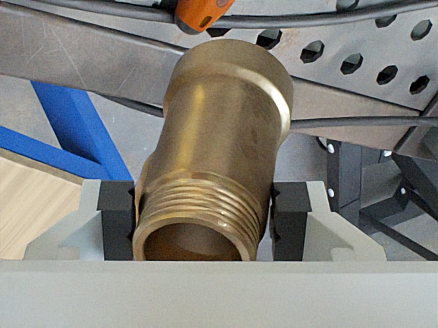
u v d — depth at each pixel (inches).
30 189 27.45
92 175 29.98
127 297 7.08
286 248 9.08
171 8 18.76
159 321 6.86
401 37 22.09
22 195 27.48
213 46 10.11
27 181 27.12
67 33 17.03
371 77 22.73
